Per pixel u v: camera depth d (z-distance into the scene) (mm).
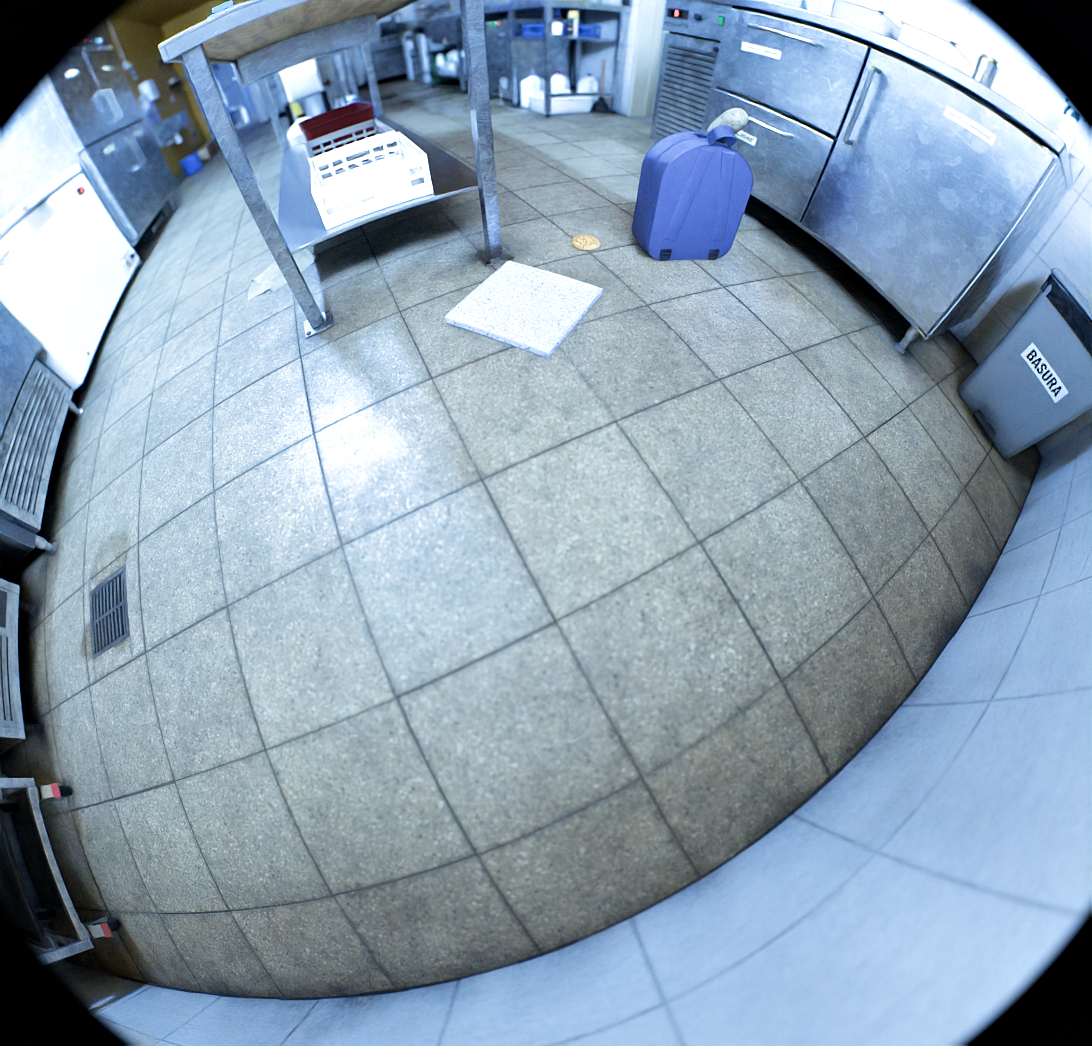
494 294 936
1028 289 620
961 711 396
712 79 825
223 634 625
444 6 2185
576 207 1191
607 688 609
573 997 296
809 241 1202
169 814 462
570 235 1100
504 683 612
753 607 655
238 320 995
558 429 794
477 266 1027
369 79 1155
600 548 700
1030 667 315
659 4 1072
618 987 292
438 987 372
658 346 892
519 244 1076
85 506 738
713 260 1068
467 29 413
